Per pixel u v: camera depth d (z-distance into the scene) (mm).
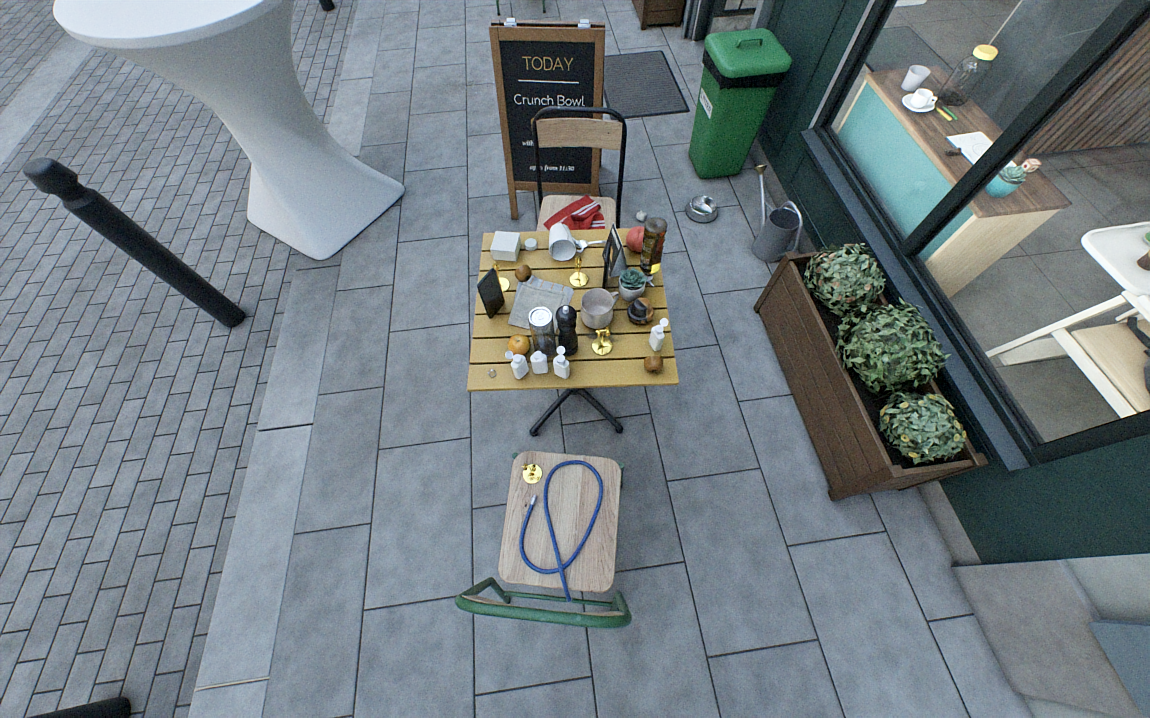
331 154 2268
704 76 2338
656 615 1562
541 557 1250
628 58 3341
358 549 1685
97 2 1585
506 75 2000
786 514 1721
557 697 1453
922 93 1765
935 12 3622
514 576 1227
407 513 1747
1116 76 2275
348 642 1538
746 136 2435
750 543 1672
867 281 1609
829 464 1732
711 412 1935
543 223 1894
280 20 1712
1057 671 1292
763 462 1823
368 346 2132
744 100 2232
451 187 2679
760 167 2268
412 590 1614
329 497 1783
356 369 2070
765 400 1959
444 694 1462
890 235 1768
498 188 2667
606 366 1251
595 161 2248
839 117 2954
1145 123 2582
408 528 1719
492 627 1553
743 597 1585
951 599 1571
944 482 1631
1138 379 1419
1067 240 2388
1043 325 2126
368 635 1547
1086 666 1214
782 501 1746
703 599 1584
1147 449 1048
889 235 1770
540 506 1318
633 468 1820
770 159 2546
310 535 1713
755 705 1434
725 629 1538
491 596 1600
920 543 1663
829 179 2006
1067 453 1235
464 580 1627
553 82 2006
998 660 1476
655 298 1365
